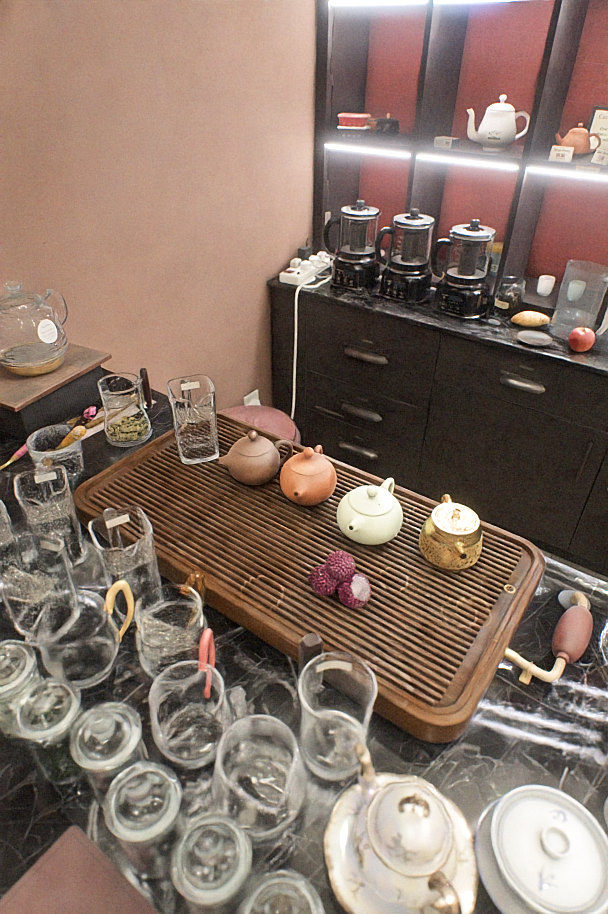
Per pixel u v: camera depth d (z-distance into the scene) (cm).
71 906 56.0
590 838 56.0
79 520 101.1
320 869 59.0
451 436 205.5
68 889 57.1
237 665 78.0
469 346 185.0
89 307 160.4
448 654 74.0
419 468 222.5
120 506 96.8
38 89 129.5
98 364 129.3
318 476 92.3
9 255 137.3
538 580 83.9
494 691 75.2
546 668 78.1
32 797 64.3
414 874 52.2
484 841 59.1
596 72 178.3
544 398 178.5
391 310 196.5
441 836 53.0
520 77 190.4
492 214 215.8
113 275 163.1
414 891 53.0
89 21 133.4
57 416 125.2
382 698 69.2
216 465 106.3
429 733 67.4
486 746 69.4
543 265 213.7
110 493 99.5
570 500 189.8
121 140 150.5
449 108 203.0
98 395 134.5
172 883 57.9
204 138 172.4
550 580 90.8
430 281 200.4
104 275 160.7
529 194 189.8
